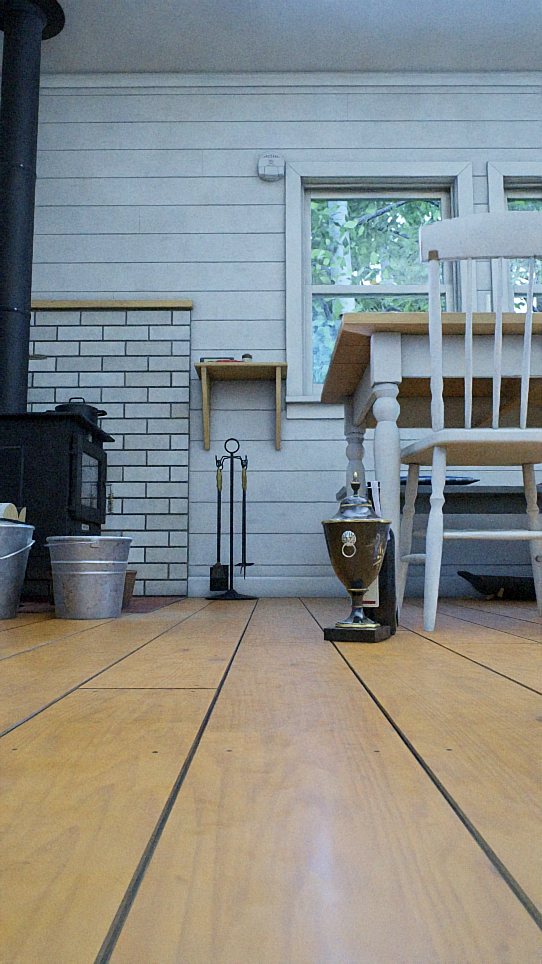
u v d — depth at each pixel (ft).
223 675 3.199
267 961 0.892
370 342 6.248
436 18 10.316
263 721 2.261
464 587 10.573
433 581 5.332
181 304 10.960
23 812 1.433
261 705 2.517
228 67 11.349
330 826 1.354
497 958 0.896
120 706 2.505
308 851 1.236
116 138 11.418
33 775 1.685
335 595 10.571
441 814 1.417
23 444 8.610
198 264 11.182
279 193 11.302
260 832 1.324
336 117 11.435
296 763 1.784
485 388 8.072
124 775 1.686
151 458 10.770
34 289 11.154
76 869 1.165
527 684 2.936
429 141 11.382
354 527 4.587
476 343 6.148
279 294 11.122
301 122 11.429
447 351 6.141
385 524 4.661
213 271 11.169
